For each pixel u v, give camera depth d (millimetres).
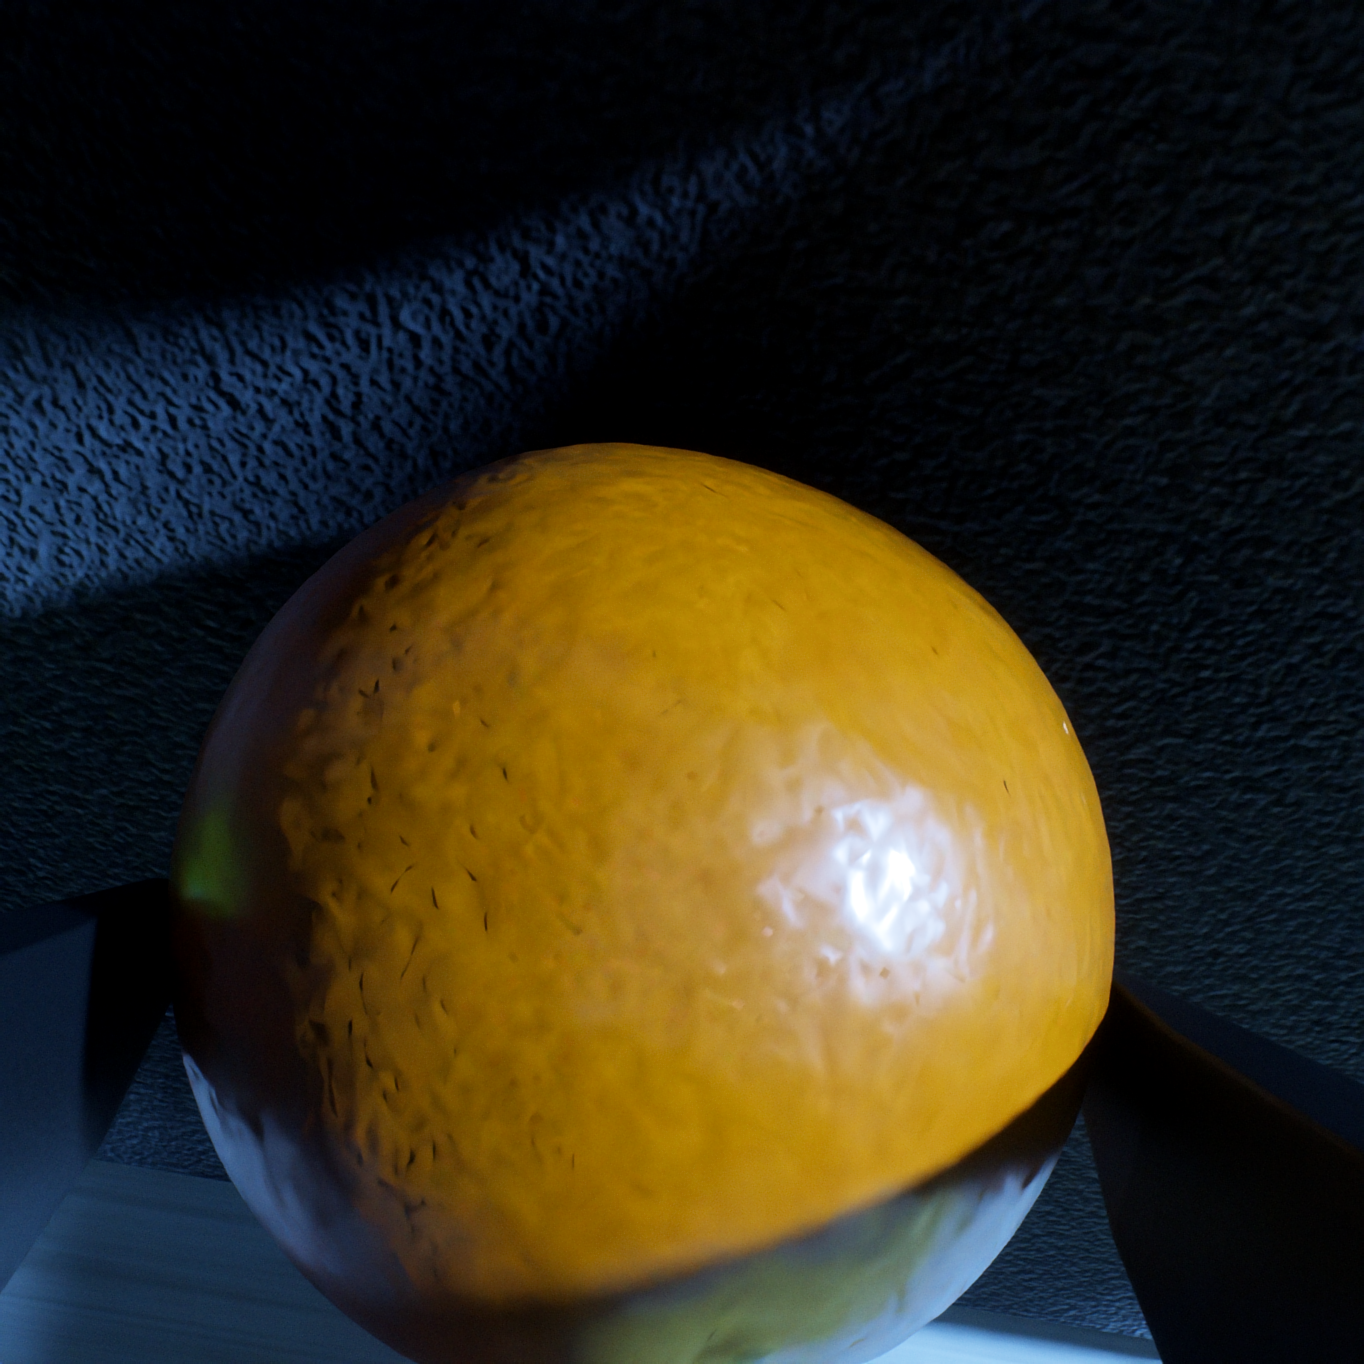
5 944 86
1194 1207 87
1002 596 136
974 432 124
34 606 151
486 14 105
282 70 110
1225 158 106
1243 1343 81
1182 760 147
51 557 146
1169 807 152
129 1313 268
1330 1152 74
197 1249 278
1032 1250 220
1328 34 100
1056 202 110
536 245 117
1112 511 128
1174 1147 90
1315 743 144
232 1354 265
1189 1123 88
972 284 115
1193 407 120
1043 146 107
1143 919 165
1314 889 158
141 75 111
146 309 125
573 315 121
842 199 111
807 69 105
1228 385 118
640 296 119
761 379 123
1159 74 103
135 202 118
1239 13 99
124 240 121
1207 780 149
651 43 105
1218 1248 84
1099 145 106
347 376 128
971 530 131
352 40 107
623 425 128
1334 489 124
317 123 112
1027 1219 214
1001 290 115
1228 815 152
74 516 142
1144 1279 94
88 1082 96
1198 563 131
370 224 117
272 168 115
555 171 113
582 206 114
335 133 113
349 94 110
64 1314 266
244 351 127
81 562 146
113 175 117
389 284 121
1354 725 142
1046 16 101
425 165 113
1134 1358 286
